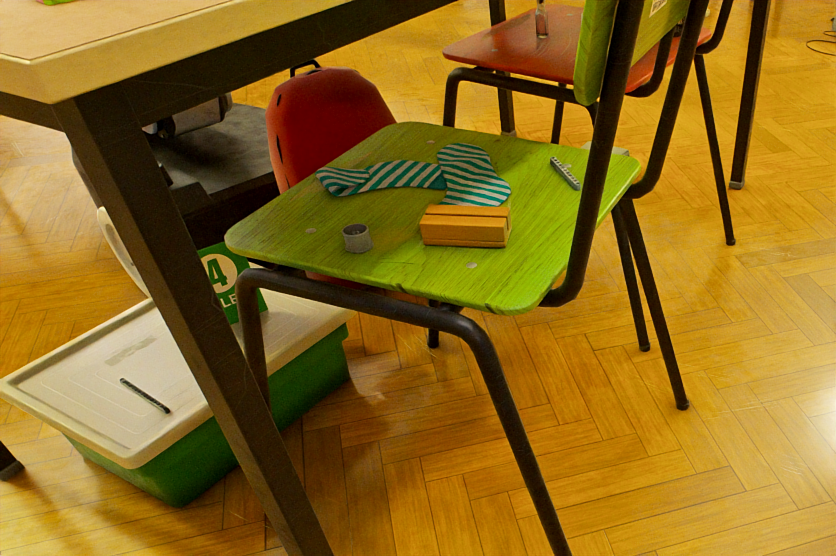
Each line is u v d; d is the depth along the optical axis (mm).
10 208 1743
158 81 457
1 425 1202
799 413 1248
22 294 1480
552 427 1215
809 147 2061
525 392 1279
